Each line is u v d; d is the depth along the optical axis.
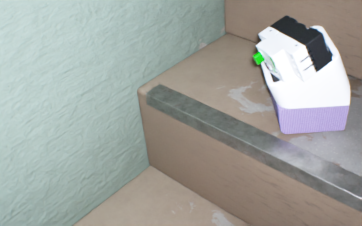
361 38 0.633
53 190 0.641
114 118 0.691
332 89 0.532
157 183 0.774
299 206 0.563
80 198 0.697
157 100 0.672
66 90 0.591
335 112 0.556
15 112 0.535
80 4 0.553
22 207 0.601
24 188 0.593
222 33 0.841
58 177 0.640
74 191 0.680
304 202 0.551
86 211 0.722
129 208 0.728
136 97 0.714
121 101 0.689
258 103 0.645
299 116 0.560
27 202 0.606
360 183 0.492
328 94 0.537
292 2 0.693
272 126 0.598
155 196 0.748
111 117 0.685
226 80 0.704
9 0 0.466
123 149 0.738
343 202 0.497
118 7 0.607
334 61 0.508
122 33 0.634
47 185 0.628
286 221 0.600
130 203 0.737
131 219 0.707
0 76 0.497
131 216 0.713
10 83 0.513
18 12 0.483
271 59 0.509
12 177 0.568
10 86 0.514
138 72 0.694
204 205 0.723
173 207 0.724
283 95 0.539
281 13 0.722
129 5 0.622
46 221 0.652
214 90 0.682
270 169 0.567
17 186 0.580
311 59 0.502
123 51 0.650
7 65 0.499
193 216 0.705
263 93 0.666
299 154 0.545
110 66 0.641
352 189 0.485
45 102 0.569
